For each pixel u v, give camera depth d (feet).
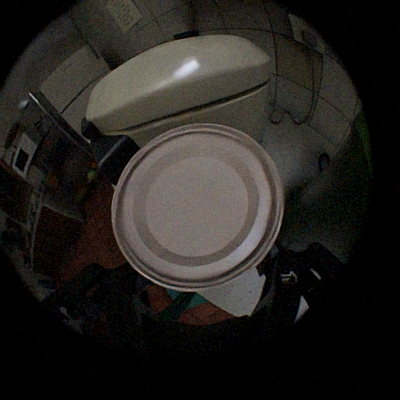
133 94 0.201
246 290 0.343
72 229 3.746
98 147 0.326
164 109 0.225
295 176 0.572
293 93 0.645
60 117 2.808
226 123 0.274
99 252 3.354
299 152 0.624
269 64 0.192
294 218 0.327
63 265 3.218
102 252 3.329
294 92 0.625
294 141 0.681
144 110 0.225
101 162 0.284
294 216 0.334
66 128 3.193
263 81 0.210
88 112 0.304
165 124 0.259
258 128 0.352
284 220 0.424
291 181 0.573
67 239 3.632
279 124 0.809
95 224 4.112
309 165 0.541
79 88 1.875
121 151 0.305
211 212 0.169
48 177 2.797
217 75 0.173
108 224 3.916
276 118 0.850
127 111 0.228
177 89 0.190
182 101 0.213
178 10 0.479
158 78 0.184
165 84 0.184
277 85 0.746
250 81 0.193
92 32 1.168
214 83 0.186
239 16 0.296
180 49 0.166
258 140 0.428
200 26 0.652
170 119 0.252
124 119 0.249
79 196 4.319
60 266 3.188
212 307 1.496
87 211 4.657
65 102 1.784
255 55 0.164
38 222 2.103
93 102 0.269
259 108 0.278
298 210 0.317
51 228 2.747
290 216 0.374
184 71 0.174
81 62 1.434
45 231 2.435
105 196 4.692
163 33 0.968
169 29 0.859
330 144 0.459
